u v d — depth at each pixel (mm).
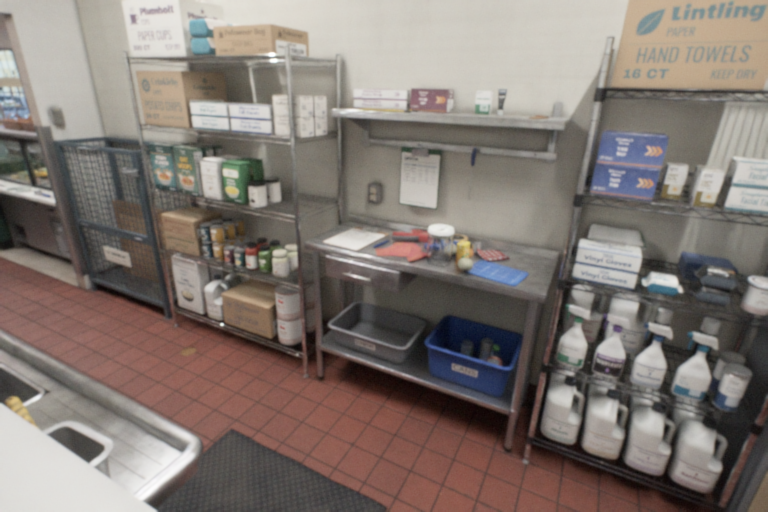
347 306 2802
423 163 2177
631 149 1401
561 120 1629
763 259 1676
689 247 1781
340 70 2243
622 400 1933
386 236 2293
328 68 2302
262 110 2072
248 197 2379
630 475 1937
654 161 1382
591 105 1781
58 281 3689
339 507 1747
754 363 1715
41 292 3489
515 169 2011
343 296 2748
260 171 2421
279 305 2479
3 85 7046
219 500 1764
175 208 3025
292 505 1751
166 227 2748
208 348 2798
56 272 3862
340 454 2010
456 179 2165
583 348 1705
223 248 2556
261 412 2258
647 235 1840
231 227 2628
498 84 1925
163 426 957
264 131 2112
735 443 1732
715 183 1327
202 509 1725
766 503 1533
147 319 3126
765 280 1400
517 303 2228
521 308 2226
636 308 1784
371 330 2565
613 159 1436
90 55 3206
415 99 2029
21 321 3060
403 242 2208
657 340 1570
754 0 1154
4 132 3667
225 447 2024
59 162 3139
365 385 2484
